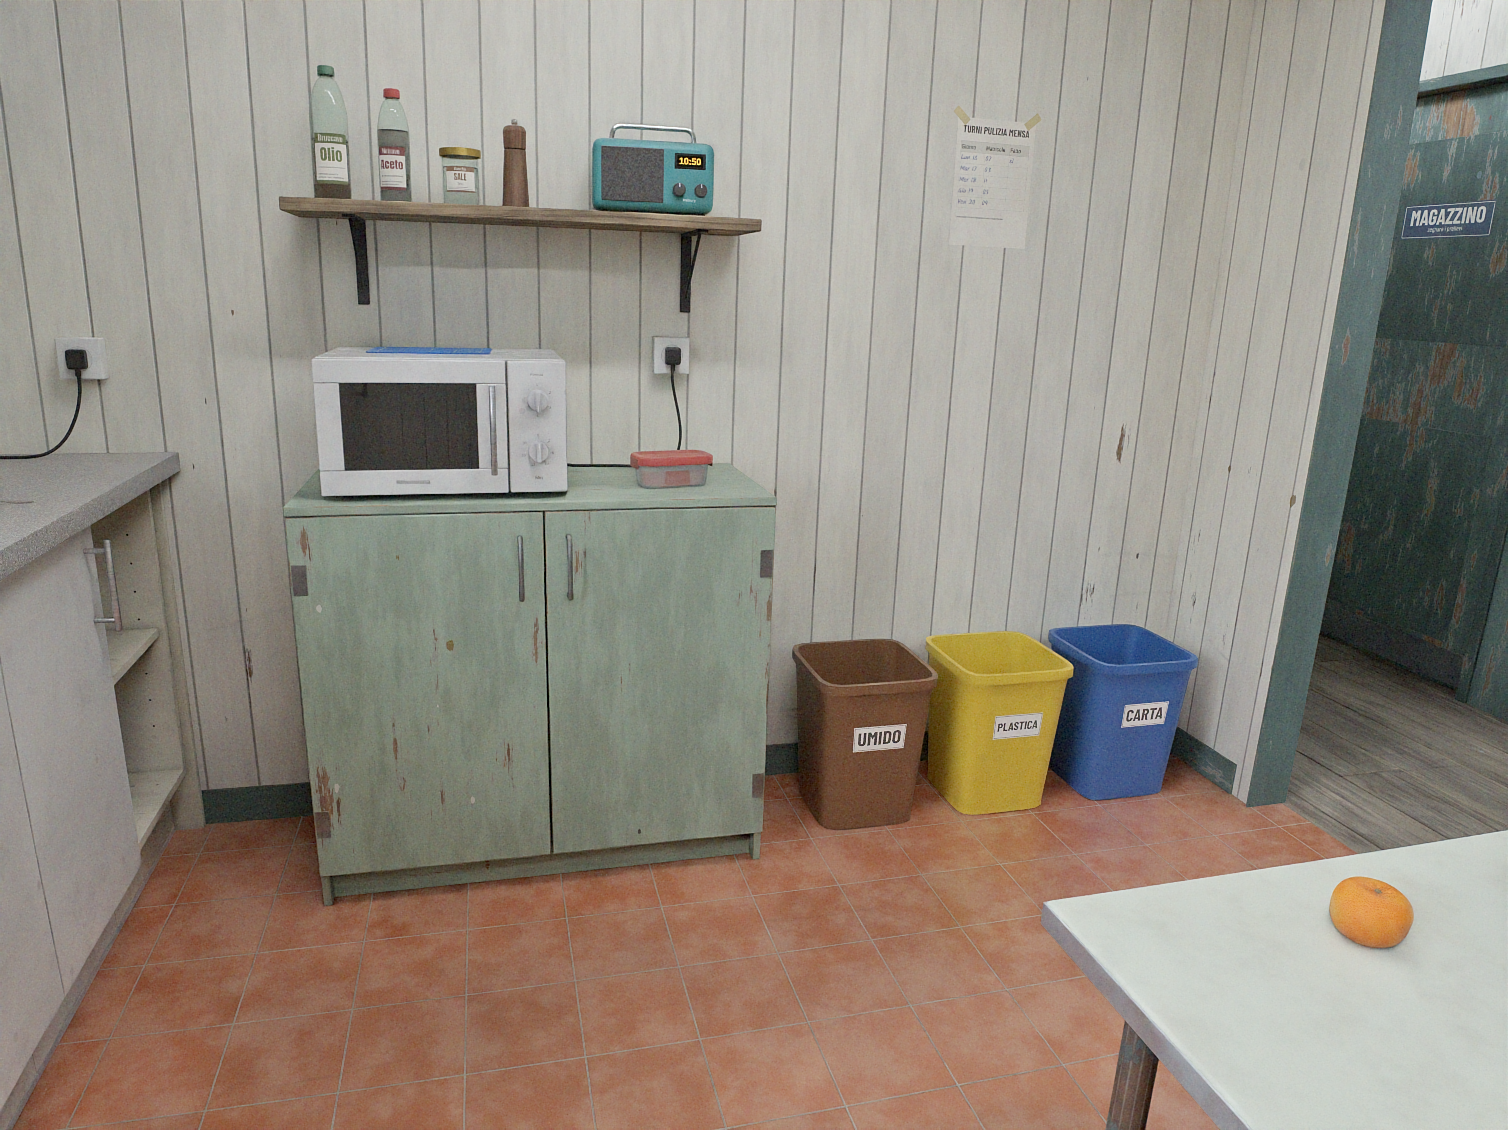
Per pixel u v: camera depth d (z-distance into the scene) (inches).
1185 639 111.07
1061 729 105.99
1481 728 123.24
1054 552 107.66
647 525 78.10
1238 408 101.75
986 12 90.41
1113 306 101.63
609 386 90.86
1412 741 118.94
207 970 72.21
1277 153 95.02
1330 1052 27.54
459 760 79.31
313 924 78.11
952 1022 70.00
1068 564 108.53
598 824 83.96
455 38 80.14
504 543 75.61
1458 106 130.62
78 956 62.65
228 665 88.78
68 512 60.62
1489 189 127.01
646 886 85.08
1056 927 33.83
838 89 88.94
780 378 94.74
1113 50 94.41
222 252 79.98
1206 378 106.20
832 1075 64.81
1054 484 105.42
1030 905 84.10
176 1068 62.90
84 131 75.26
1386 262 88.43
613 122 84.93
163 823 87.58
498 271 85.80
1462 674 131.19
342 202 73.56
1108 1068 65.99
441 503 73.84
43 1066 62.01
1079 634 108.49
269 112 78.18
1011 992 73.26
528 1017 69.06
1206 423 106.49
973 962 76.54
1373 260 88.01
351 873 79.52
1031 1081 64.73
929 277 95.82
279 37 76.96
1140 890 35.26
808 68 87.80
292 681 90.62
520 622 77.58
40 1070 61.56
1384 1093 26.06
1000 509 104.56
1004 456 103.02
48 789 59.67
